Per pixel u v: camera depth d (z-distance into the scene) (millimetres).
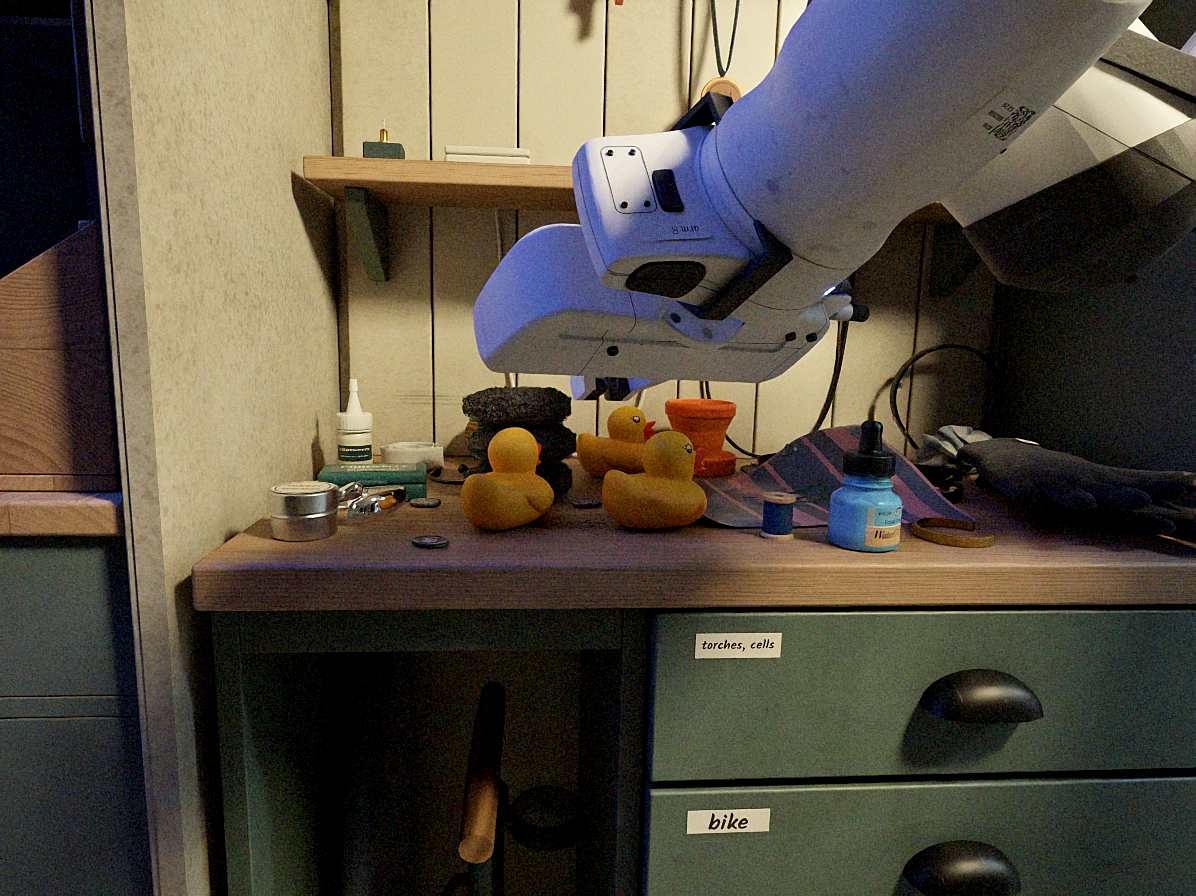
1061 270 316
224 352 560
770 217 289
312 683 675
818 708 525
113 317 446
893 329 917
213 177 538
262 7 631
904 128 246
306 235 759
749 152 287
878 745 533
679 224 300
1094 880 566
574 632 523
